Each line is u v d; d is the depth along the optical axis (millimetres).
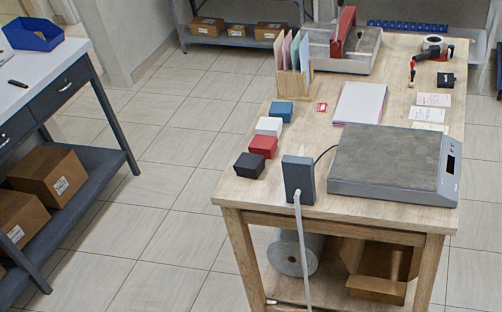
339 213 1530
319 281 2238
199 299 2432
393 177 1524
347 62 2058
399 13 3919
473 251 2627
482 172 3069
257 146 1686
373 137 1666
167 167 3134
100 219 2821
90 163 2838
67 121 3497
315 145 1768
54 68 2231
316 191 1600
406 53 2229
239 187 1617
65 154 2560
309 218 1657
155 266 2578
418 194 1511
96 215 2843
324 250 2365
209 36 4058
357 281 1974
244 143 1780
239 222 1703
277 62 1885
